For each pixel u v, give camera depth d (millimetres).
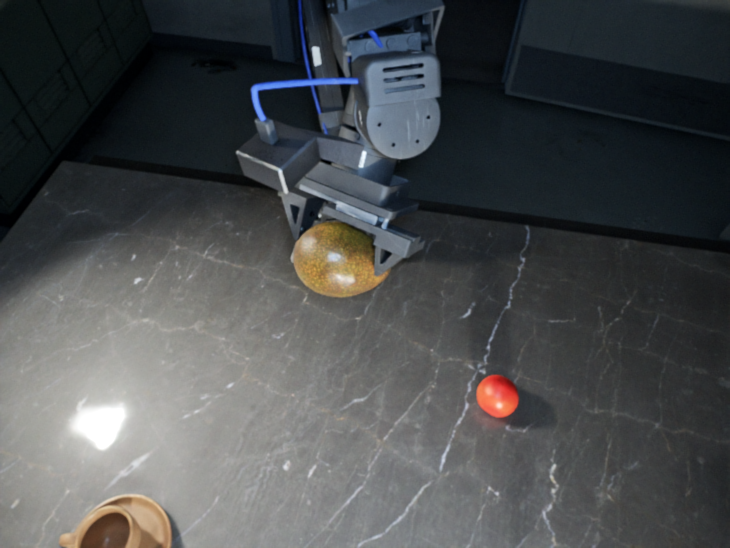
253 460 720
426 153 2255
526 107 2438
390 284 890
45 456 723
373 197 458
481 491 698
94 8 2160
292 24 2500
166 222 970
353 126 455
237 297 875
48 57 1963
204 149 2267
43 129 1998
